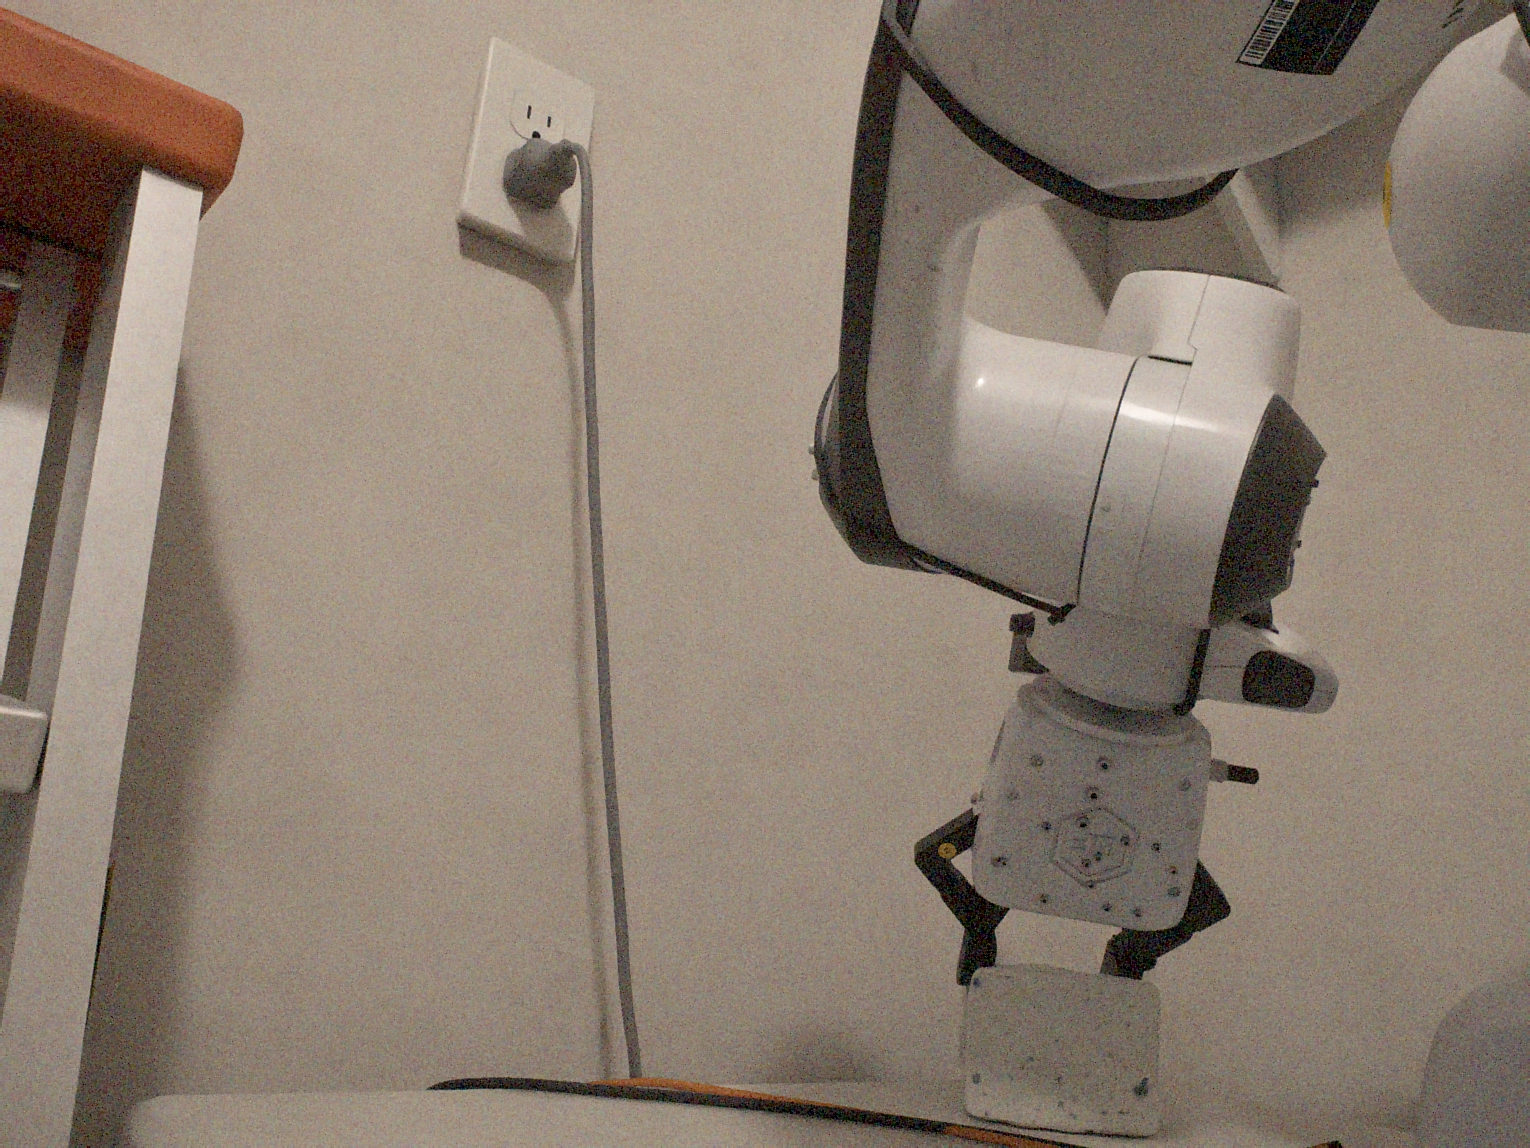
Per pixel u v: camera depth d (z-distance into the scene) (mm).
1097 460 418
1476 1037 344
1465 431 779
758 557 770
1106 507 418
